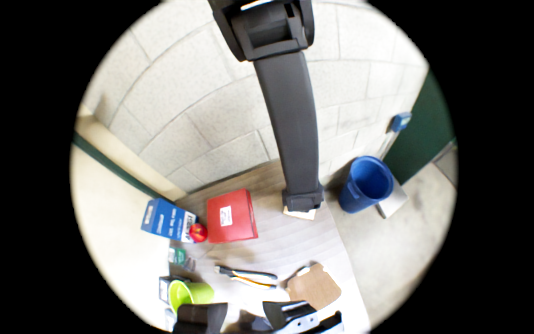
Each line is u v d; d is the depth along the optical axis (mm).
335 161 736
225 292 202
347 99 375
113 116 175
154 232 193
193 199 460
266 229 306
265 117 401
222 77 258
